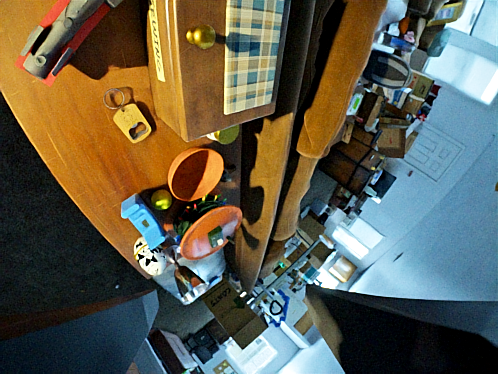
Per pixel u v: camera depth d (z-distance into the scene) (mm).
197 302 3357
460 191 2787
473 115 2443
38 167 704
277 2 189
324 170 3236
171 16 146
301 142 564
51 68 136
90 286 1347
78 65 183
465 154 2821
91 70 197
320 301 72
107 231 358
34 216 788
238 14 174
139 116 277
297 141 579
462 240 1867
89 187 284
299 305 5371
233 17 173
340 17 408
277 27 214
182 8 142
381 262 5141
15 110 154
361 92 1821
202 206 472
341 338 57
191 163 409
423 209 4003
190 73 191
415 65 2887
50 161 218
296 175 731
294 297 5544
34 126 180
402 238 4779
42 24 114
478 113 2357
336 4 426
